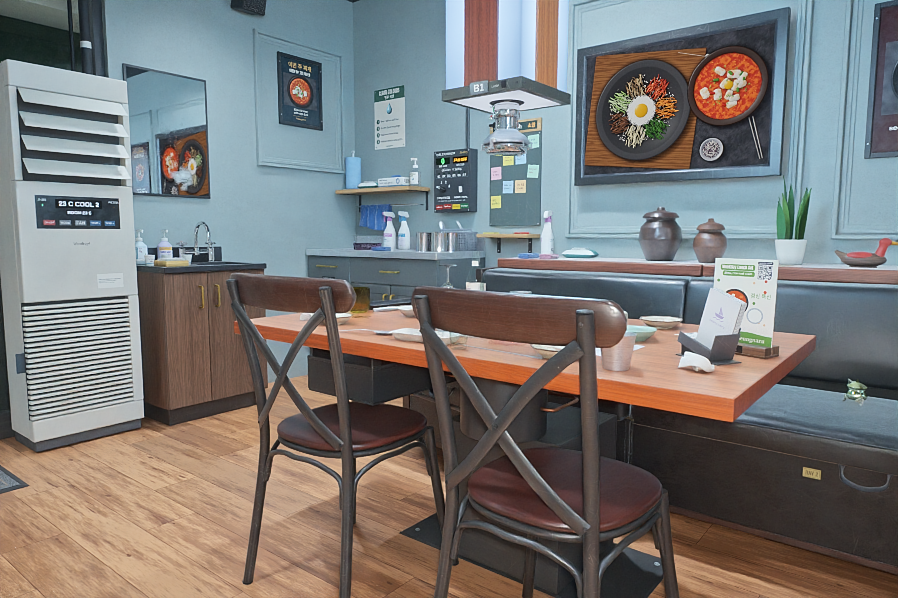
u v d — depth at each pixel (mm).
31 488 2462
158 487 2474
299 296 1516
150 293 3221
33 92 2712
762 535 1900
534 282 2960
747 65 2893
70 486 2483
